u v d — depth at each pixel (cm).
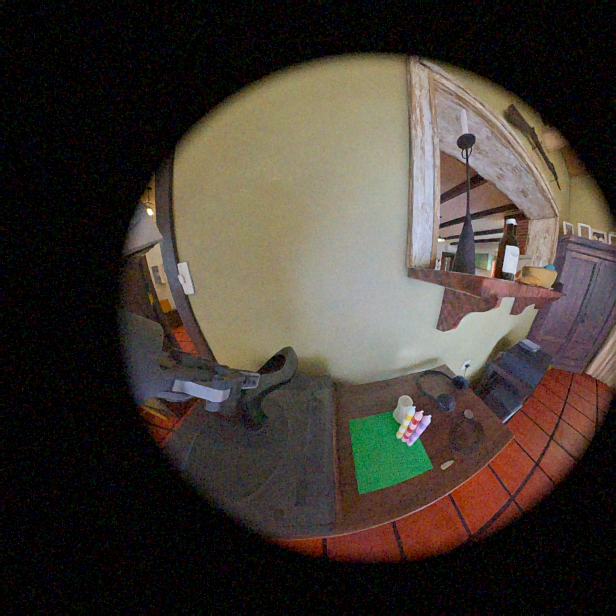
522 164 35.8
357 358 51.9
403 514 11.3
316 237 33.1
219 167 15.7
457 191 145.0
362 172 28.7
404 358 59.0
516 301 72.4
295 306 38.4
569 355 81.1
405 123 23.1
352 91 15.0
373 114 20.3
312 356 46.4
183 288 22.9
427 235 38.7
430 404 40.8
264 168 20.9
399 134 24.8
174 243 17.5
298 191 26.7
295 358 26.4
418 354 60.7
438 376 54.3
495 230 263.8
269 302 35.6
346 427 32.8
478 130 28.9
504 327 83.4
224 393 5.6
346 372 53.3
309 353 45.6
